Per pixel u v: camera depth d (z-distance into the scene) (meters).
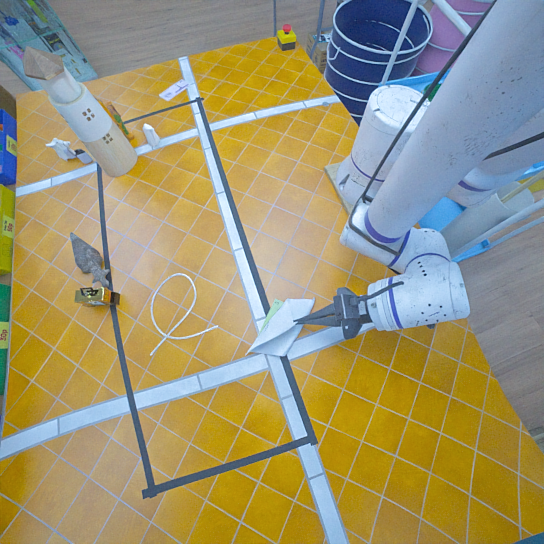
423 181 0.288
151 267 0.701
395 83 1.122
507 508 0.514
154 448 0.553
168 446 0.556
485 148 0.218
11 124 0.964
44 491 0.525
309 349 0.632
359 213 0.493
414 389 0.595
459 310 0.368
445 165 0.251
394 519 0.506
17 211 0.768
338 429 0.570
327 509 0.513
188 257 0.710
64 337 0.636
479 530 0.502
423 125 0.248
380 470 0.537
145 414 0.578
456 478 0.529
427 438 0.557
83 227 0.745
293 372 0.614
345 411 0.583
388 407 0.583
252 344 0.636
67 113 0.588
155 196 0.777
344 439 0.562
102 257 0.712
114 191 0.787
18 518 0.514
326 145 0.839
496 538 0.500
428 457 0.544
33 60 0.510
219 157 0.822
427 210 0.346
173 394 0.596
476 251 1.320
